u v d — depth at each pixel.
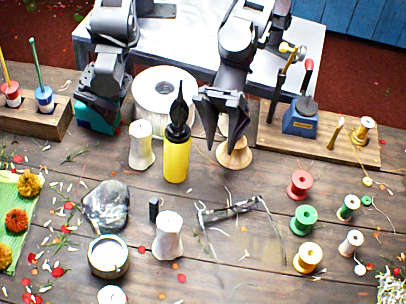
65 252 0.854
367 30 2.419
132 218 0.917
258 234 0.920
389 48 2.538
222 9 1.364
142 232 0.899
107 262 0.802
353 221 0.958
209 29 1.294
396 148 1.102
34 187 0.896
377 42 2.523
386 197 1.005
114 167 0.990
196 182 0.986
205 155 1.033
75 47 1.273
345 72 2.372
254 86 1.192
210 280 0.849
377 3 2.270
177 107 0.810
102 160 0.999
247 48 0.773
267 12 0.838
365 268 0.888
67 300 0.794
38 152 0.995
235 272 0.864
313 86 1.185
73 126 1.051
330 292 0.851
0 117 0.978
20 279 0.806
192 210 0.942
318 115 1.119
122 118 1.079
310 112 1.013
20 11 2.474
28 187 0.894
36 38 2.327
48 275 0.819
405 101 2.284
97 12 0.788
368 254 0.909
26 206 0.902
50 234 0.874
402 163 1.073
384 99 2.274
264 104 1.124
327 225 0.946
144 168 0.984
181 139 0.866
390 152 1.091
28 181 0.895
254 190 0.987
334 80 2.321
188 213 0.937
